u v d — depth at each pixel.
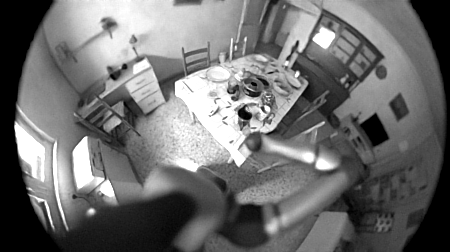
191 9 1.126
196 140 1.425
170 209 0.068
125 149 1.121
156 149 1.247
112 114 0.757
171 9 0.931
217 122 0.751
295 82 1.221
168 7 0.874
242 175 1.276
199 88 0.891
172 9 0.941
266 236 0.133
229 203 0.186
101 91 0.694
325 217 0.759
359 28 0.658
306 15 1.352
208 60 1.267
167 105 1.637
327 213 0.787
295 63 2.030
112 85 0.792
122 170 0.749
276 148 0.285
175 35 1.355
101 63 0.702
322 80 1.772
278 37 4.131
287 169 1.384
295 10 2.815
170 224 0.052
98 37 0.439
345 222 0.466
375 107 1.126
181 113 1.602
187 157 1.284
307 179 1.321
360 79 1.098
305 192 0.172
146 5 0.637
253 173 1.306
